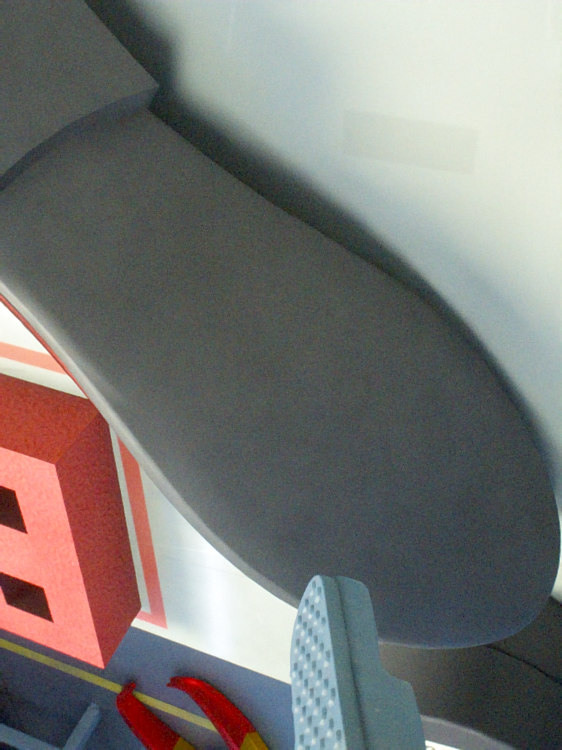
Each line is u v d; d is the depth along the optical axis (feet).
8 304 0.781
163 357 0.742
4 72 0.704
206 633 1.477
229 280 0.776
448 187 0.806
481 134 0.763
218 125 0.861
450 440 0.841
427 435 0.829
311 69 0.788
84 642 1.387
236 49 0.804
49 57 0.722
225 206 0.796
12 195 0.733
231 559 0.750
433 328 0.854
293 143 0.841
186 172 0.792
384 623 0.794
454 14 0.711
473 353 0.877
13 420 1.175
